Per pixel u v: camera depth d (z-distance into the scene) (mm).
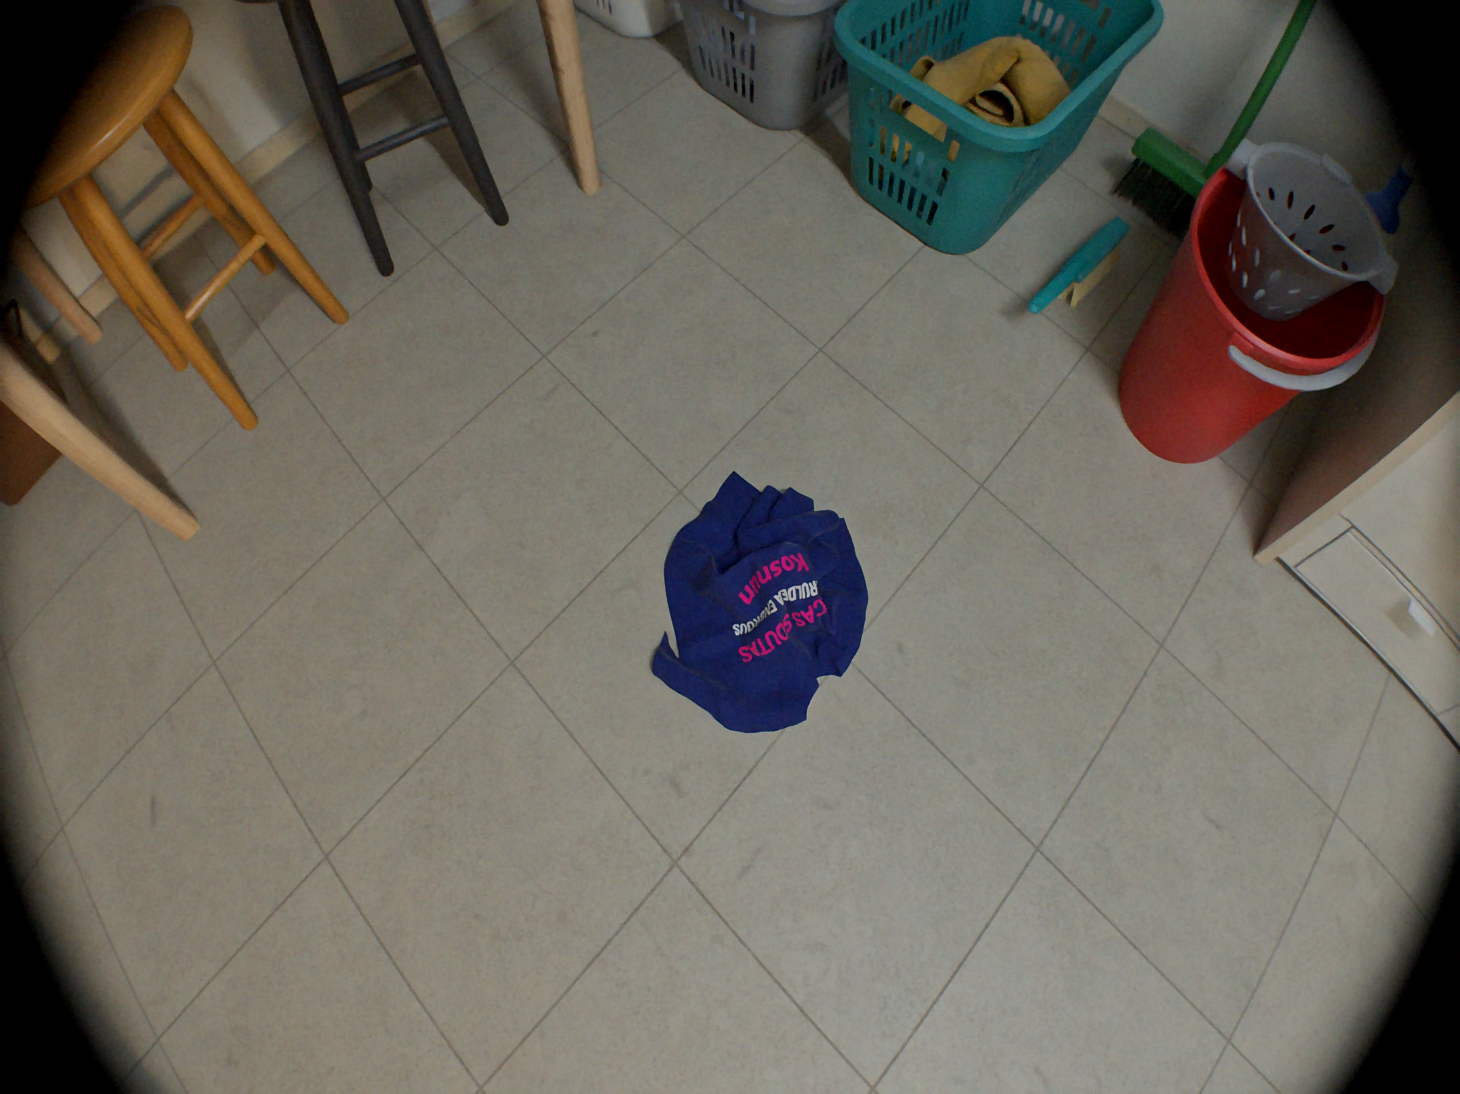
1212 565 886
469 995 710
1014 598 872
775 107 1145
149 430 984
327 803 783
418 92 1265
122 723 815
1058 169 1167
